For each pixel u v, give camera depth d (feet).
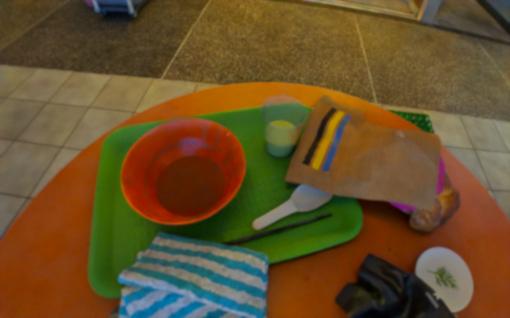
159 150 1.393
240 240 1.264
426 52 7.753
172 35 6.638
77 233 1.180
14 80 4.937
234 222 1.342
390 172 1.339
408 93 6.294
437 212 1.335
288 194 1.487
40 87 4.912
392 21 8.803
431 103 6.177
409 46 7.822
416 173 1.333
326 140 1.650
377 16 8.879
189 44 6.454
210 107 1.857
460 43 8.593
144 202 1.189
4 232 3.100
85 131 4.396
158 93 5.241
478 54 8.299
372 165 1.406
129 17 7.032
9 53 5.471
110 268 1.090
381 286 1.140
